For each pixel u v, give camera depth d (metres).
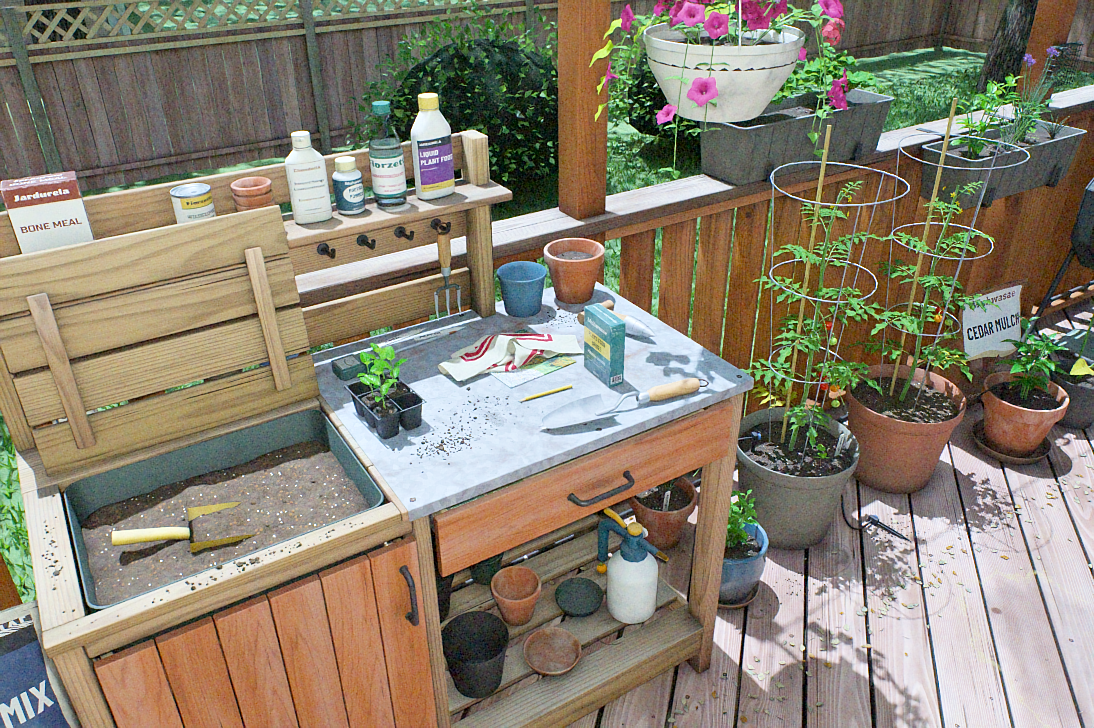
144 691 1.282
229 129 7.721
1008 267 3.513
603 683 1.969
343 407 1.673
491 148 6.248
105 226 1.520
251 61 7.578
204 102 7.515
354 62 8.059
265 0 7.437
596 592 2.200
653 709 2.099
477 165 1.811
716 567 2.011
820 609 2.371
